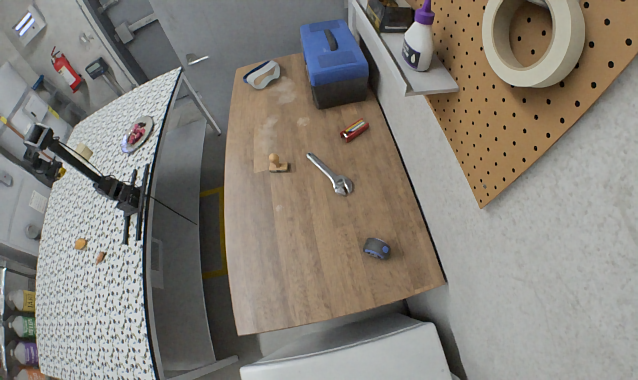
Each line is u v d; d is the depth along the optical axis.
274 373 0.512
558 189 0.239
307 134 0.807
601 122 0.164
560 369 0.245
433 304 0.834
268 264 0.614
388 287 0.618
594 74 0.138
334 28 0.830
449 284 0.646
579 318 0.218
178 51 0.814
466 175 0.400
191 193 1.359
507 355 0.390
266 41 0.997
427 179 0.647
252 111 0.840
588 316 0.204
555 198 0.247
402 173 0.768
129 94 1.063
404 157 0.796
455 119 0.388
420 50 0.317
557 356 0.254
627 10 0.085
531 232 0.300
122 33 1.051
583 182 0.202
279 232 0.655
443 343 0.802
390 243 0.670
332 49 0.749
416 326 0.632
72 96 1.068
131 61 1.318
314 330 1.305
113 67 1.201
